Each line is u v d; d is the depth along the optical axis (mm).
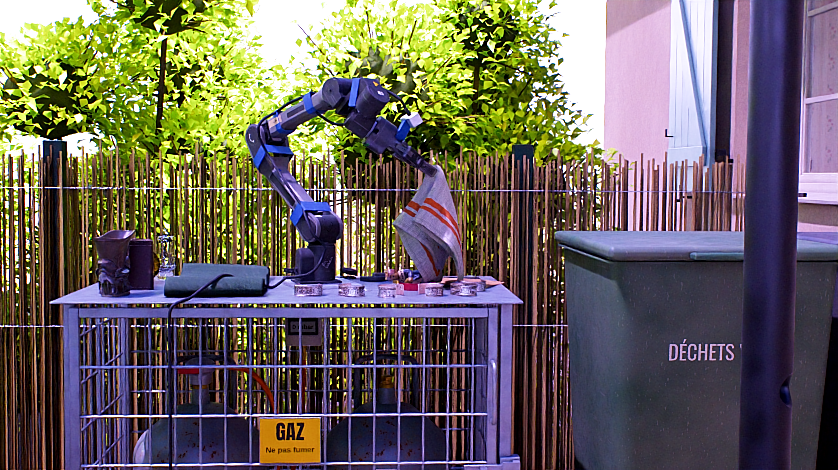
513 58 2968
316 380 2559
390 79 2820
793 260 568
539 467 2608
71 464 1984
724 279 1933
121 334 2425
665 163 2576
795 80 560
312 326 2406
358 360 2300
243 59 3341
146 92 3139
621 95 6253
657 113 5479
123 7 2791
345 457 2151
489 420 2027
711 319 1940
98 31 2934
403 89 2827
